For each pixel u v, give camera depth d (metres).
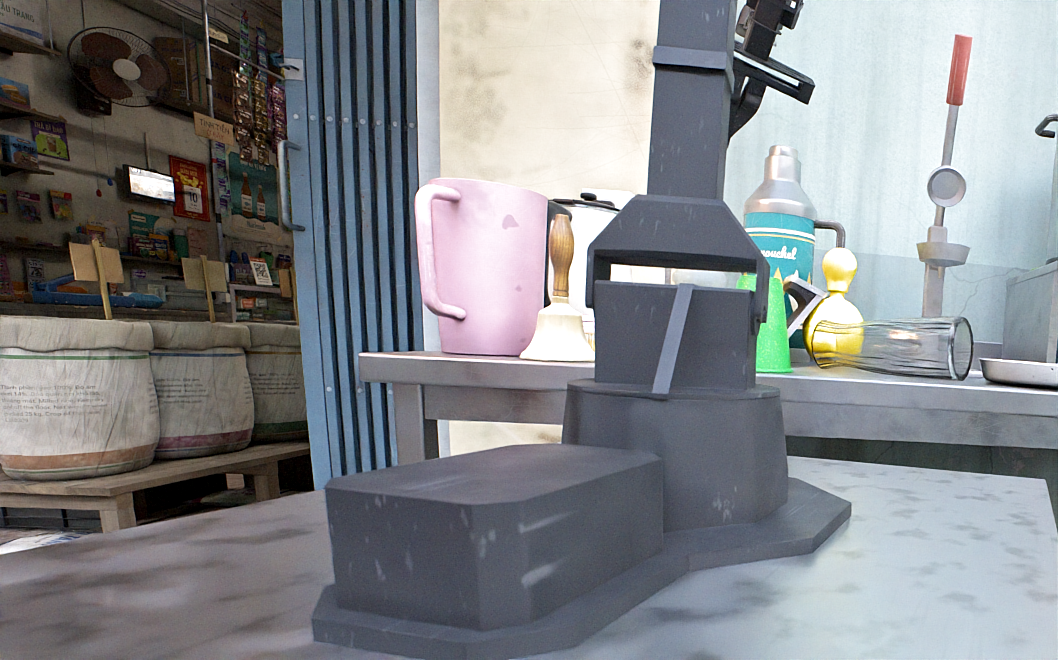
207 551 0.270
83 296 2.433
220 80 3.917
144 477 1.592
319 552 0.282
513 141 1.059
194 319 2.867
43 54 3.003
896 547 0.369
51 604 0.209
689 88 0.354
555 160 1.077
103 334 1.508
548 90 1.054
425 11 1.020
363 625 0.202
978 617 0.279
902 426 0.743
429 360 0.621
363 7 1.140
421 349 1.275
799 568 0.322
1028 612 0.289
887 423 0.740
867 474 0.570
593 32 1.048
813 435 0.728
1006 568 0.347
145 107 3.652
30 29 2.893
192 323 1.953
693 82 0.354
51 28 3.132
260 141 3.194
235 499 2.096
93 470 1.538
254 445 2.082
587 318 0.819
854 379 0.701
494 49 1.026
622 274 0.927
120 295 2.600
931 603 0.291
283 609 0.224
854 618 0.268
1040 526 0.439
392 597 0.208
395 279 1.267
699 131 0.357
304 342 1.231
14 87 2.887
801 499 0.425
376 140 1.188
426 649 0.200
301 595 0.237
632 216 0.351
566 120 1.068
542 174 1.077
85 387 1.498
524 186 1.076
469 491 0.213
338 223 1.203
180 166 3.898
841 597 0.289
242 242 4.405
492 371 0.634
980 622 0.274
